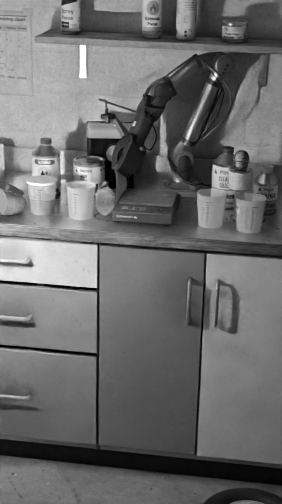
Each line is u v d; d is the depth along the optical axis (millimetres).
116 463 3148
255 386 2890
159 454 3051
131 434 3017
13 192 2864
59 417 3036
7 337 2961
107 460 3149
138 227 2814
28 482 3060
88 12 3163
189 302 2780
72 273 2849
